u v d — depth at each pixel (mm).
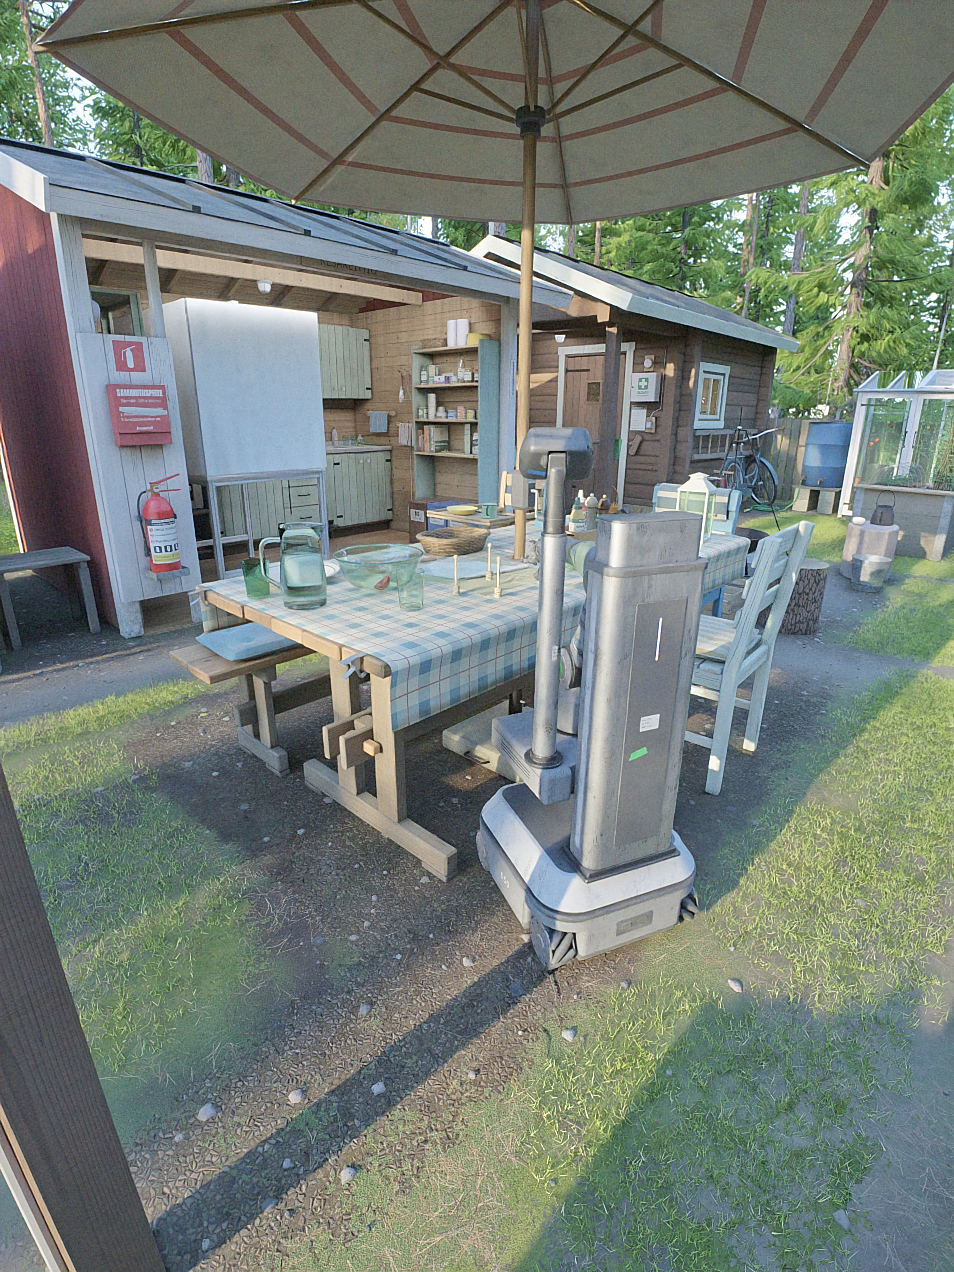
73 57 1465
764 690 2301
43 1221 758
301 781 2183
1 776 591
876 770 2255
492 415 5424
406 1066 1216
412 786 2158
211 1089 1164
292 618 1516
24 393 3897
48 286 3130
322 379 6109
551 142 2326
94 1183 755
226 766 2270
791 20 1480
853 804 2055
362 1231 952
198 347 3630
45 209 2544
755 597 1860
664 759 1343
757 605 1862
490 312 5286
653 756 1327
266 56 1661
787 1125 1099
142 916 1578
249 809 2017
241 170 2175
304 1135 1090
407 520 6655
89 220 2961
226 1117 1115
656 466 7765
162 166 21785
